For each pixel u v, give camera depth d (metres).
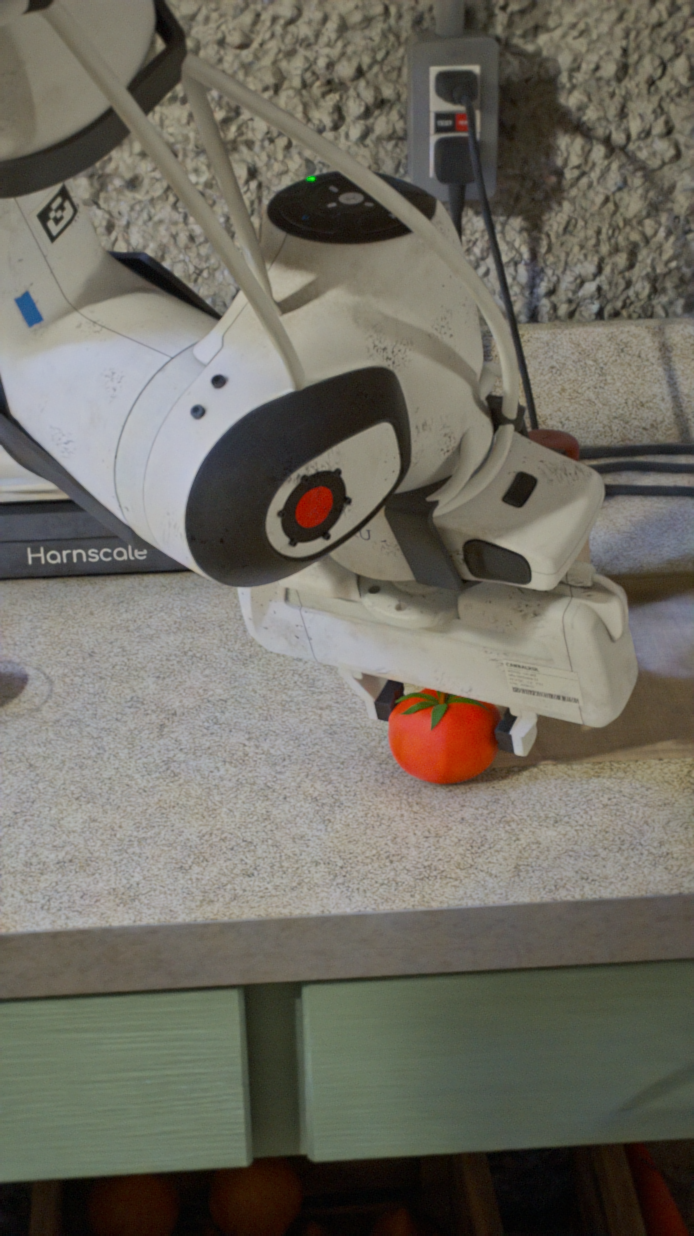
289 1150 1.010
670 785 1.007
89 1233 1.607
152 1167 0.981
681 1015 0.962
